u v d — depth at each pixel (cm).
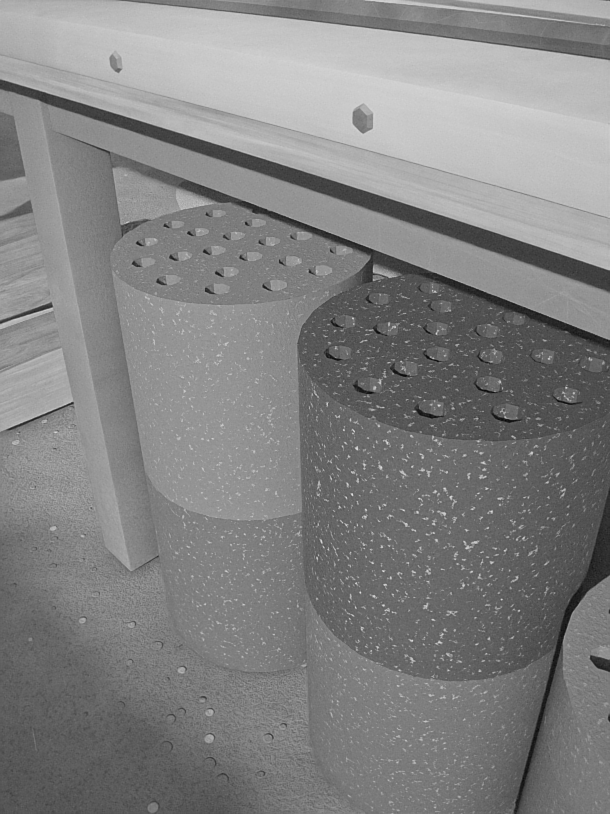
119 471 58.1
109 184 48.1
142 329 42.3
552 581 35.1
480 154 18.4
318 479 35.8
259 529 47.6
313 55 21.8
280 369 41.8
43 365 81.1
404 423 30.6
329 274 42.0
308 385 34.0
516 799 47.5
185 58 25.1
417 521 32.4
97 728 52.1
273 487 46.0
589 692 31.5
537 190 17.7
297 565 50.1
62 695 54.2
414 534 32.9
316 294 40.3
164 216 49.7
